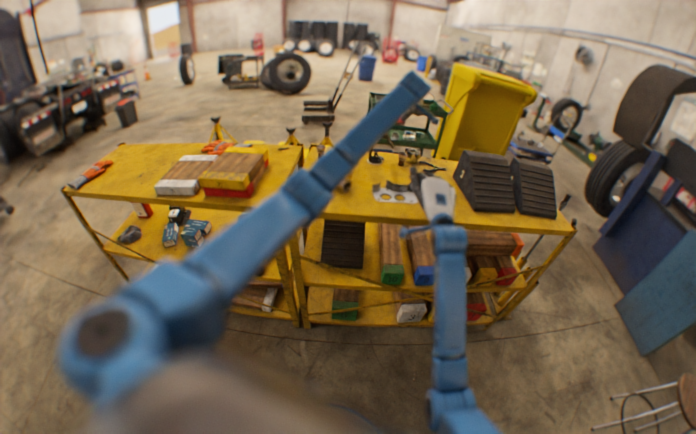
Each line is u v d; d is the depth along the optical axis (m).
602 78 4.645
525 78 8.217
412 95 0.611
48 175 2.257
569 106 4.949
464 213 0.869
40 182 2.106
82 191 0.744
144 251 1.050
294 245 0.901
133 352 0.154
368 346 1.345
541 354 1.302
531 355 1.302
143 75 9.334
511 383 1.167
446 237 0.580
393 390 1.152
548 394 1.086
